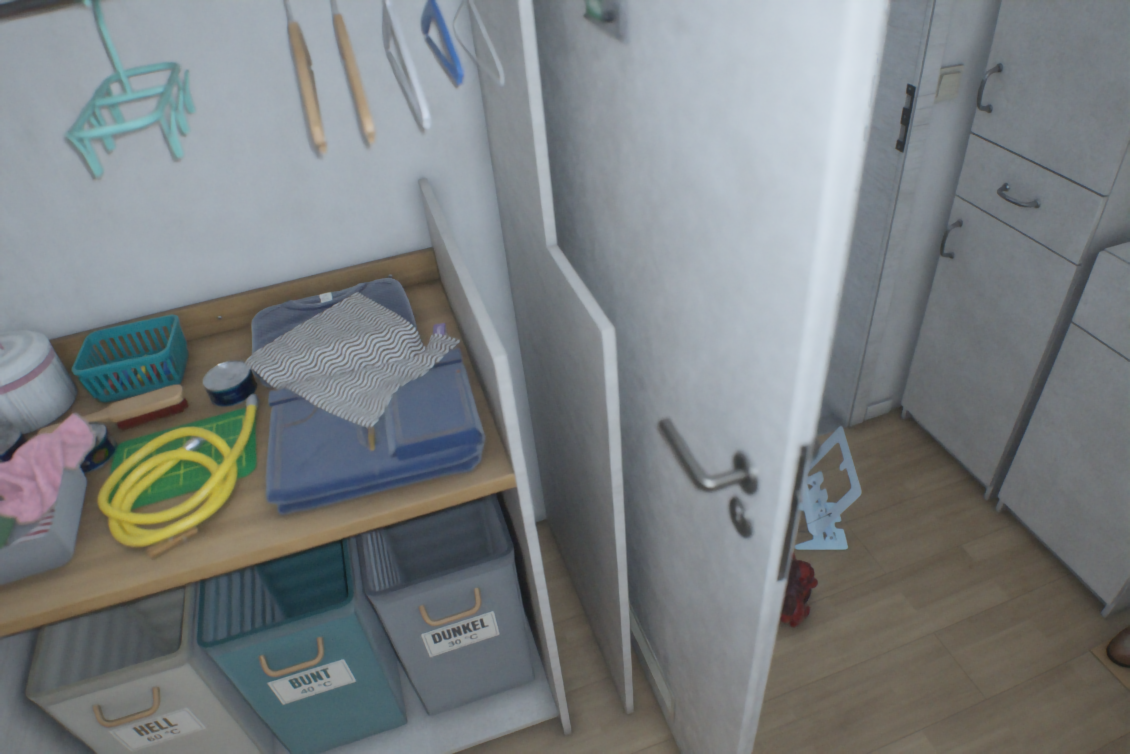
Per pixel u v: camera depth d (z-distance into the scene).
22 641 1.271
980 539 1.986
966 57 1.685
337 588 1.849
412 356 1.353
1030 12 1.513
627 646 1.508
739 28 0.608
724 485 0.833
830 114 0.524
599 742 1.650
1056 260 1.629
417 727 1.640
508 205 1.418
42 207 1.247
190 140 1.266
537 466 2.030
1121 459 1.594
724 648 1.101
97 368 1.268
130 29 1.138
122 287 1.377
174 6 1.140
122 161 1.249
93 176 1.247
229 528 1.068
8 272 1.290
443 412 1.142
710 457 0.948
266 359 1.298
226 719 1.416
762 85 0.599
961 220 1.877
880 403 2.355
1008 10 1.564
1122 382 1.544
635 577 1.572
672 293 0.923
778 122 0.592
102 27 0.881
